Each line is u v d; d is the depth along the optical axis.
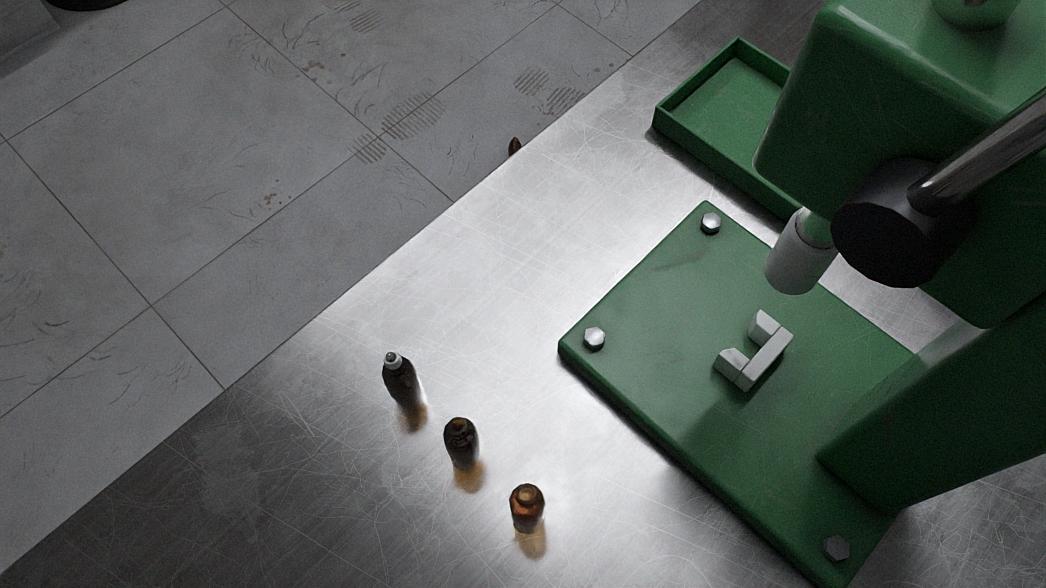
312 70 1.755
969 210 0.210
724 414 0.426
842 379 0.437
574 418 0.445
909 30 0.203
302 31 1.812
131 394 1.384
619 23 1.833
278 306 1.470
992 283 0.228
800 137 0.245
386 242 1.539
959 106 0.196
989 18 0.199
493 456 0.434
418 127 1.679
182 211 1.570
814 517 0.400
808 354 0.444
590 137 0.543
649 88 0.565
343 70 1.755
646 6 1.861
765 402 0.430
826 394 0.432
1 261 1.511
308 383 0.454
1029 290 0.220
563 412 0.447
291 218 1.564
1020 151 0.170
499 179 0.525
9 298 1.473
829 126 0.233
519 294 0.483
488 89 1.732
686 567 0.407
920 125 0.208
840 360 0.442
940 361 0.287
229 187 1.599
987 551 0.412
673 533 0.415
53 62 1.760
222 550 0.409
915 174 0.211
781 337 0.427
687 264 0.472
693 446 0.418
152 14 1.835
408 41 1.800
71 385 1.391
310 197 1.589
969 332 0.279
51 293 1.479
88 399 1.379
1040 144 0.166
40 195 1.586
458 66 1.764
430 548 0.410
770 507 0.403
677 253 0.475
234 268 1.508
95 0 1.835
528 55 1.782
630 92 0.563
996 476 0.431
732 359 0.421
